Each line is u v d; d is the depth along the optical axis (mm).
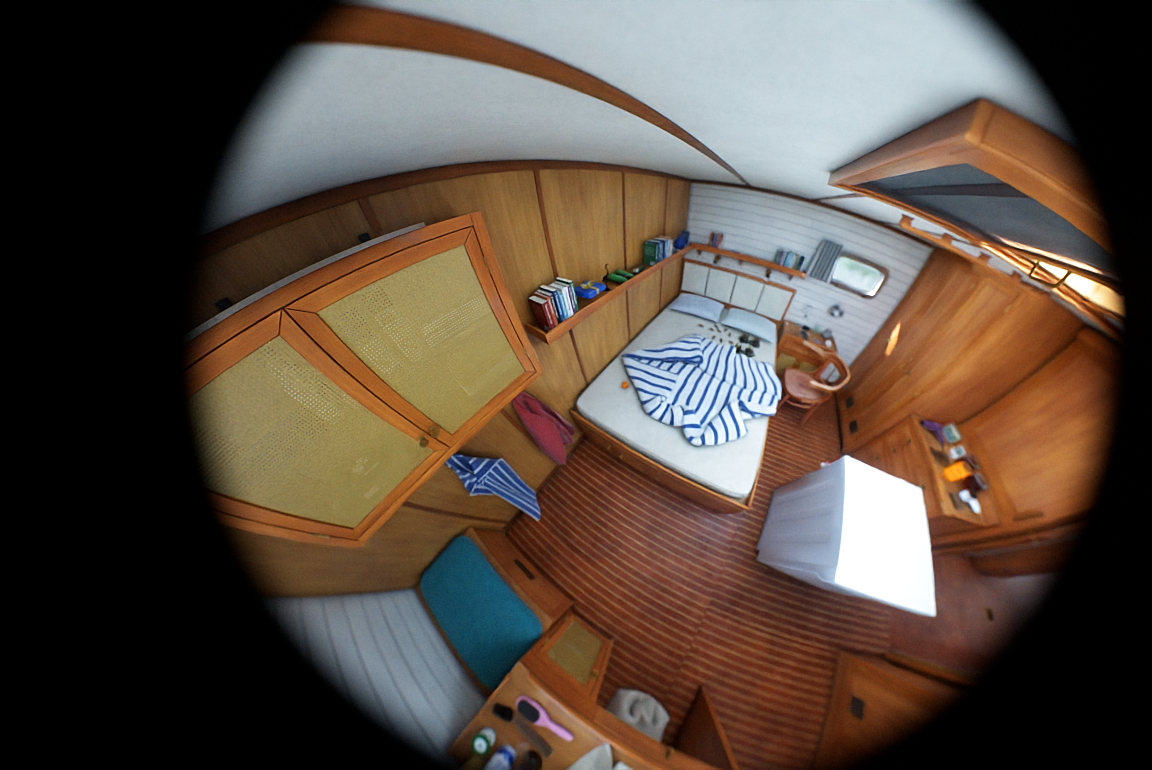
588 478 1469
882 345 1472
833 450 1596
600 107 229
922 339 983
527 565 851
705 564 1009
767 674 431
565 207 800
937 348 831
